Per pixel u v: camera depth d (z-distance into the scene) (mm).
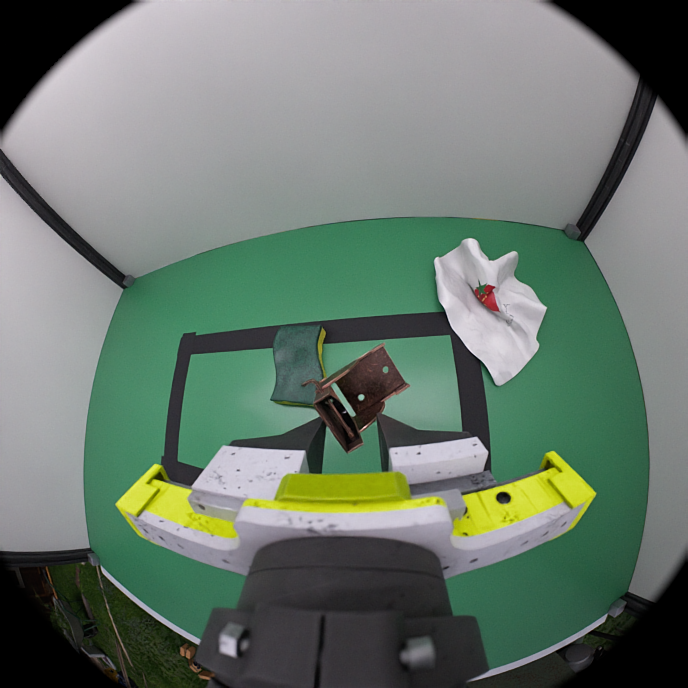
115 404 377
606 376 237
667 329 137
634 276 206
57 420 283
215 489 64
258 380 340
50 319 284
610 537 127
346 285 377
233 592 211
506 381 274
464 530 53
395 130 255
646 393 188
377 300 357
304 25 97
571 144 175
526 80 114
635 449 170
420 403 291
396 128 252
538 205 325
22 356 197
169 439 325
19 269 166
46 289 262
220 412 330
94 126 123
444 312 332
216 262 465
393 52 135
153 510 58
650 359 183
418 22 84
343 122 248
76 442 329
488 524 52
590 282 302
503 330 298
